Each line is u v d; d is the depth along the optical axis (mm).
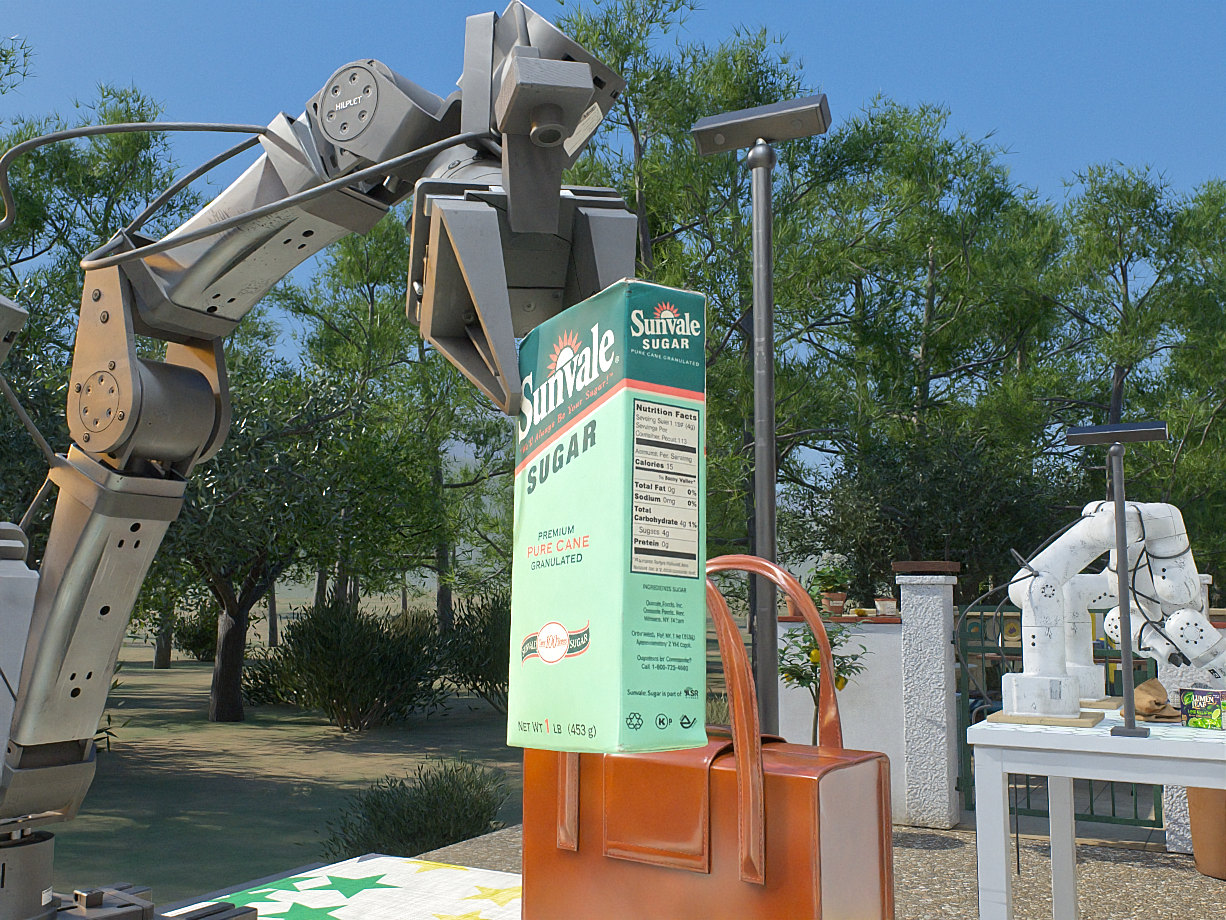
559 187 537
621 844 803
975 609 5550
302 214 677
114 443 712
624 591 407
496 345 492
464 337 543
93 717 779
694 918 764
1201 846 4536
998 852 2120
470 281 499
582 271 541
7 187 667
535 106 508
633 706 400
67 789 783
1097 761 2053
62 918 792
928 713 5478
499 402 495
